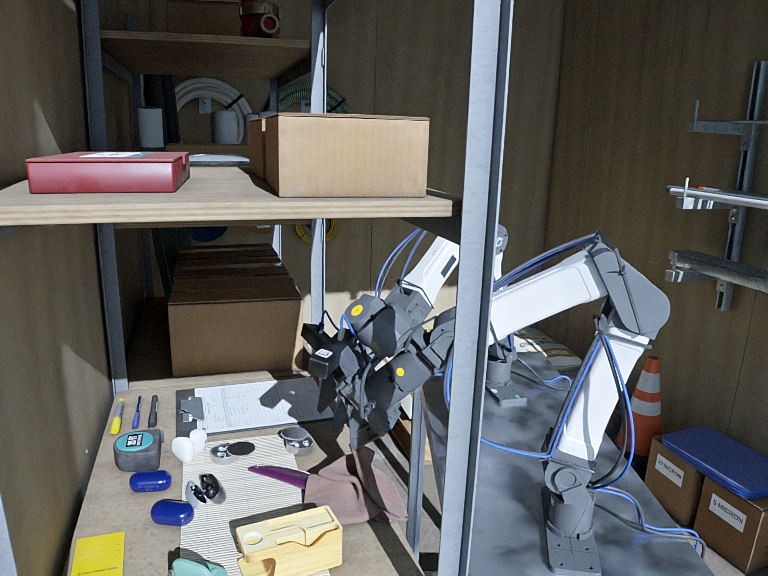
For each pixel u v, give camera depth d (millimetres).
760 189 2197
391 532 866
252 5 1334
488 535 851
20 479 657
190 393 1301
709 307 2469
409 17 3102
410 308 1087
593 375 774
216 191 601
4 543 504
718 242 2407
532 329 3393
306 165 552
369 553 820
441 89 3255
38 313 774
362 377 807
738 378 2338
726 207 2225
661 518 893
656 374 2554
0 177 645
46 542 736
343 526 876
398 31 3104
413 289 1105
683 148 2561
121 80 1700
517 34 3302
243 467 1019
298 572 761
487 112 534
